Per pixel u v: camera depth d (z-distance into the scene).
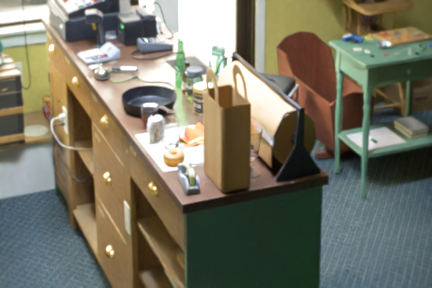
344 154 6.827
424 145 6.354
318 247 4.236
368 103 6.099
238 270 4.114
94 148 5.233
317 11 7.276
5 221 6.051
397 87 7.200
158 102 4.814
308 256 4.227
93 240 5.614
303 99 6.937
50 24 5.901
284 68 7.134
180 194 3.981
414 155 6.845
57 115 6.041
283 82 6.767
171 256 4.474
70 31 5.593
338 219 6.053
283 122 4.058
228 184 3.979
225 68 4.570
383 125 6.610
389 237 5.859
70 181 5.876
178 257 4.447
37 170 6.350
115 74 5.168
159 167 4.198
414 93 7.455
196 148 4.354
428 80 7.667
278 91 4.202
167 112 4.553
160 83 5.053
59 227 5.982
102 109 4.985
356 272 5.521
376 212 6.129
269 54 7.226
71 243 5.814
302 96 6.942
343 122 6.620
